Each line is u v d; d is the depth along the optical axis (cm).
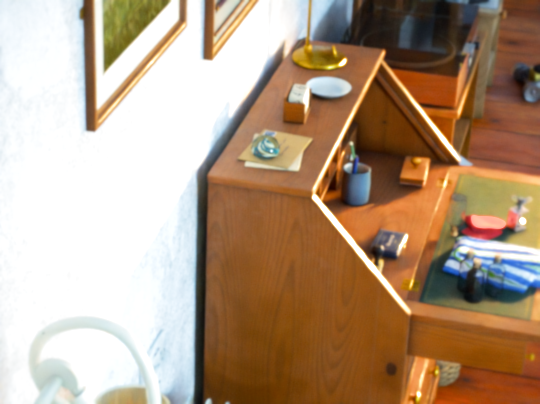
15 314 216.4
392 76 369.9
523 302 317.4
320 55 359.6
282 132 324.2
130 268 270.6
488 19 564.9
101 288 255.3
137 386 239.1
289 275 312.3
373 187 363.1
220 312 321.3
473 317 311.3
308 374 323.1
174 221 295.8
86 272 245.8
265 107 335.8
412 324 312.7
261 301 317.2
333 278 309.9
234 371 327.8
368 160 376.5
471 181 367.9
